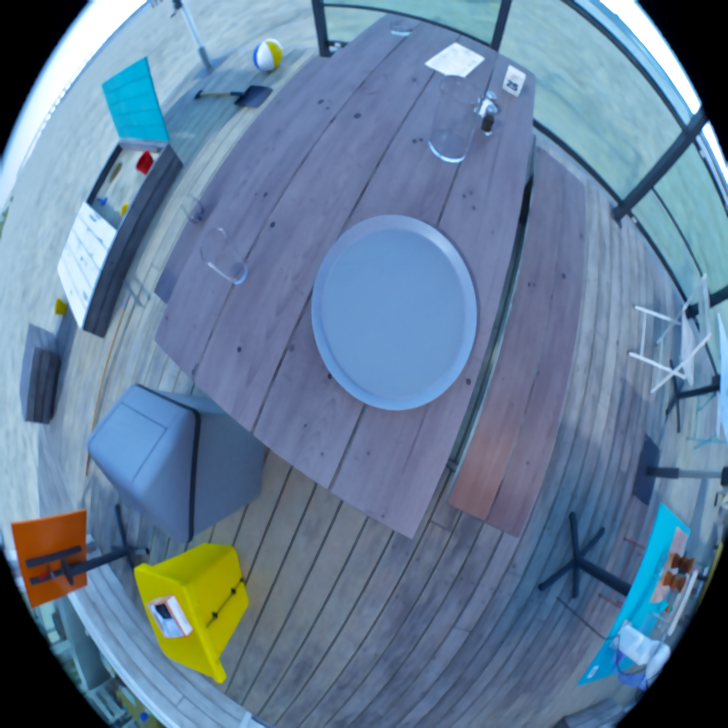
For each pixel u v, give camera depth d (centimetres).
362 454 52.7
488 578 110.8
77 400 139.1
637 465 110.6
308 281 58.9
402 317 56.2
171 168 154.8
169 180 158.7
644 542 96.7
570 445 119.1
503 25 89.1
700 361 112.1
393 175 62.6
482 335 55.2
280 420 54.5
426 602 111.1
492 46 107.7
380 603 112.4
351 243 59.4
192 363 57.4
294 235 61.0
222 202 64.5
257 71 181.8
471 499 78.2
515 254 138.1
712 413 97.3
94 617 62.8
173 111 186.1
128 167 156.5
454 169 62.4
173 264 97.7
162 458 54.0
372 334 55.9
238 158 104.9
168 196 160.8
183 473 62.7
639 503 104.7
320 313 57.0
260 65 164.9
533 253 90.4
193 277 61.2
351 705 98.2
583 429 119.7
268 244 61.1
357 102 68.3
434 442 52.3
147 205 148.1
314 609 112.9
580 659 85.1
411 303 56.5
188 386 135.1
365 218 60.8
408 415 53.4
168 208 158.4
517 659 96.6
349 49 75.1
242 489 103.2
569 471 116.6
